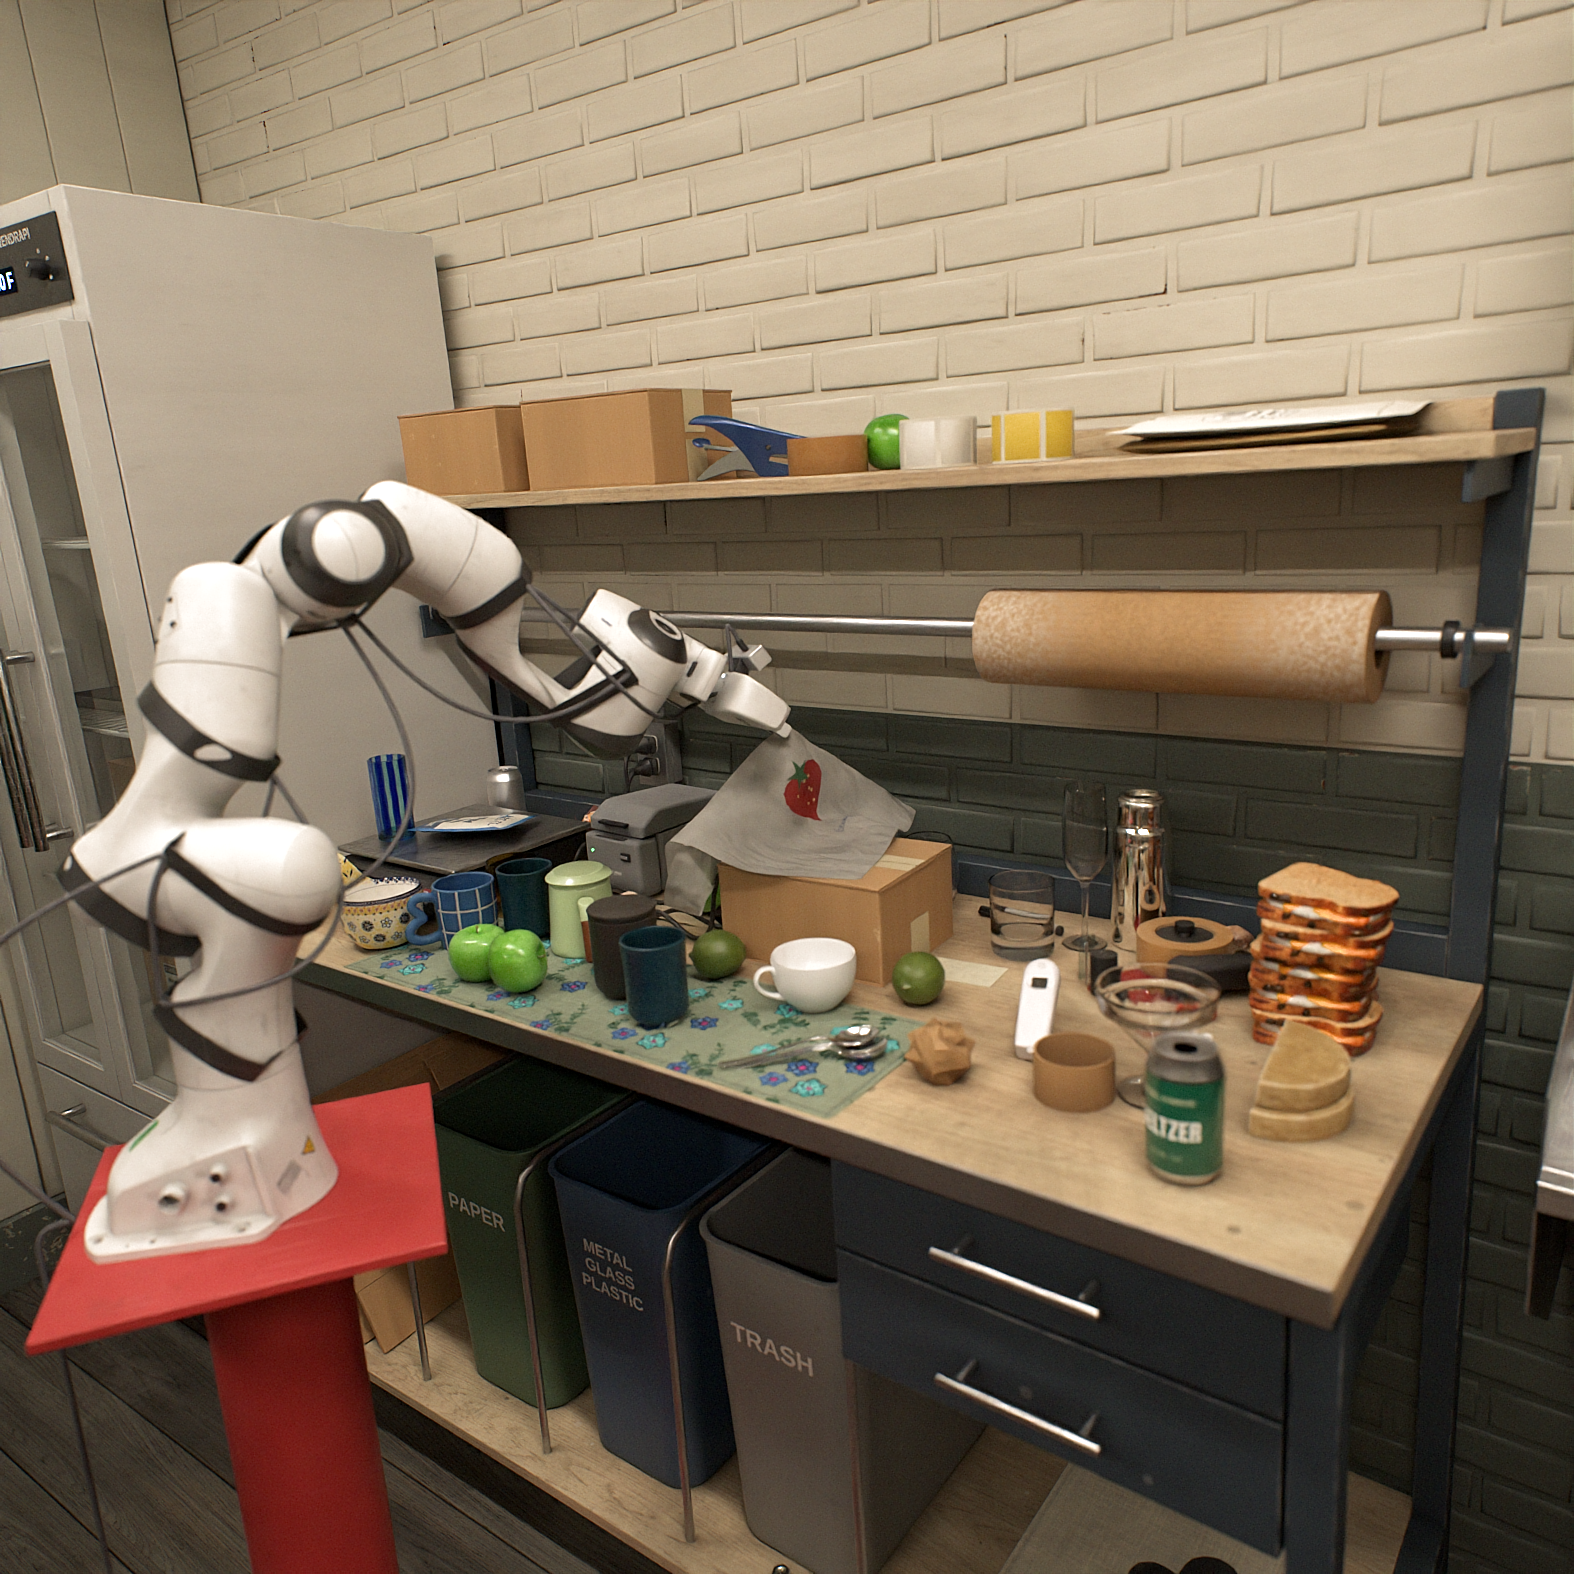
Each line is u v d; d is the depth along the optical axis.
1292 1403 1.051
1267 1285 0.990
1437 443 1.153
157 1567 1.898
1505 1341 1.603
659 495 1.725
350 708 2.188
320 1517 1.294
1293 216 1.438
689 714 2.179
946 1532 1.688
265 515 2.028
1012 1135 1.199
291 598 1.223
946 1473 1.763
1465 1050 1.398
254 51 2.447
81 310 1.801
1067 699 1.740
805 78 1.761
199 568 1.182
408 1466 2.048
